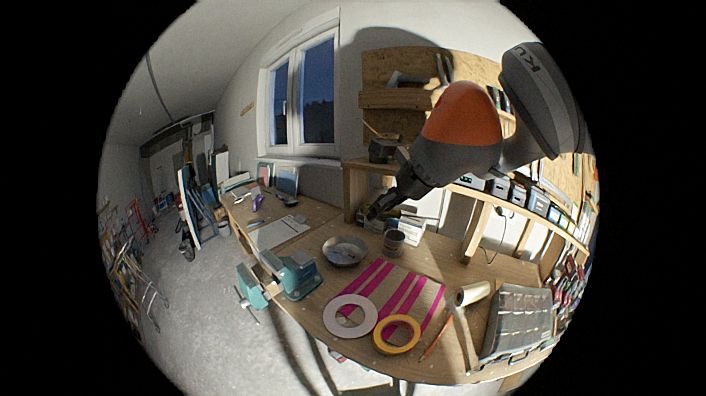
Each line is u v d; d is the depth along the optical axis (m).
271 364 0.531
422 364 0.170
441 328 0.256
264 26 0.602
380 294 0.396
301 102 1.081
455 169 0.201
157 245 1.105
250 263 1.520
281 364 0.560
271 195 1.236
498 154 0.145
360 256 0.534
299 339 0.819
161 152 2.344
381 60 0.486
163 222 1.895
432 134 0.199
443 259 0.498
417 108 0.469
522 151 0.094
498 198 0.311
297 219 0.879
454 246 0.553
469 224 0.524
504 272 0.337
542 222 0.169
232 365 0.341
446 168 0.207
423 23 0.251
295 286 0.396
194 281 0.992
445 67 0.344
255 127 1.443
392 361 0.201
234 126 1.965
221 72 1.294
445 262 0.482
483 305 0.263
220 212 2.330
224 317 0.786
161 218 2.047
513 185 0.276
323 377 0.514
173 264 1.015
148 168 1.629
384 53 0.457
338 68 0.742
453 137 0.169
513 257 0.389
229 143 2.392
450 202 0.610
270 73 1.142
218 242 1.761
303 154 1.239
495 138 0.129
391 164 0.600
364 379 0.501
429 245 0.581
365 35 0.467
